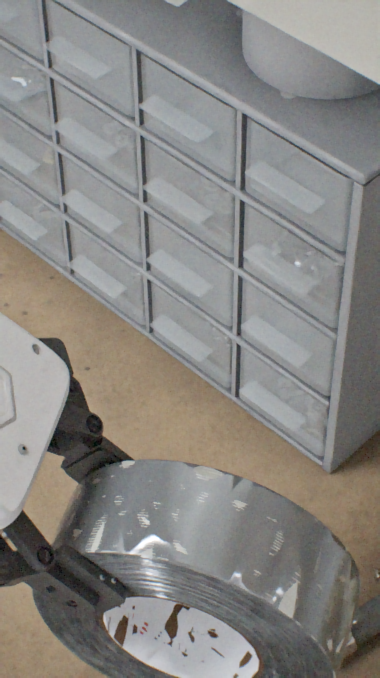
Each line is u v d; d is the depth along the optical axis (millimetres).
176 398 1067
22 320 1125
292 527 593
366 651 917
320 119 828
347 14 643
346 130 821
